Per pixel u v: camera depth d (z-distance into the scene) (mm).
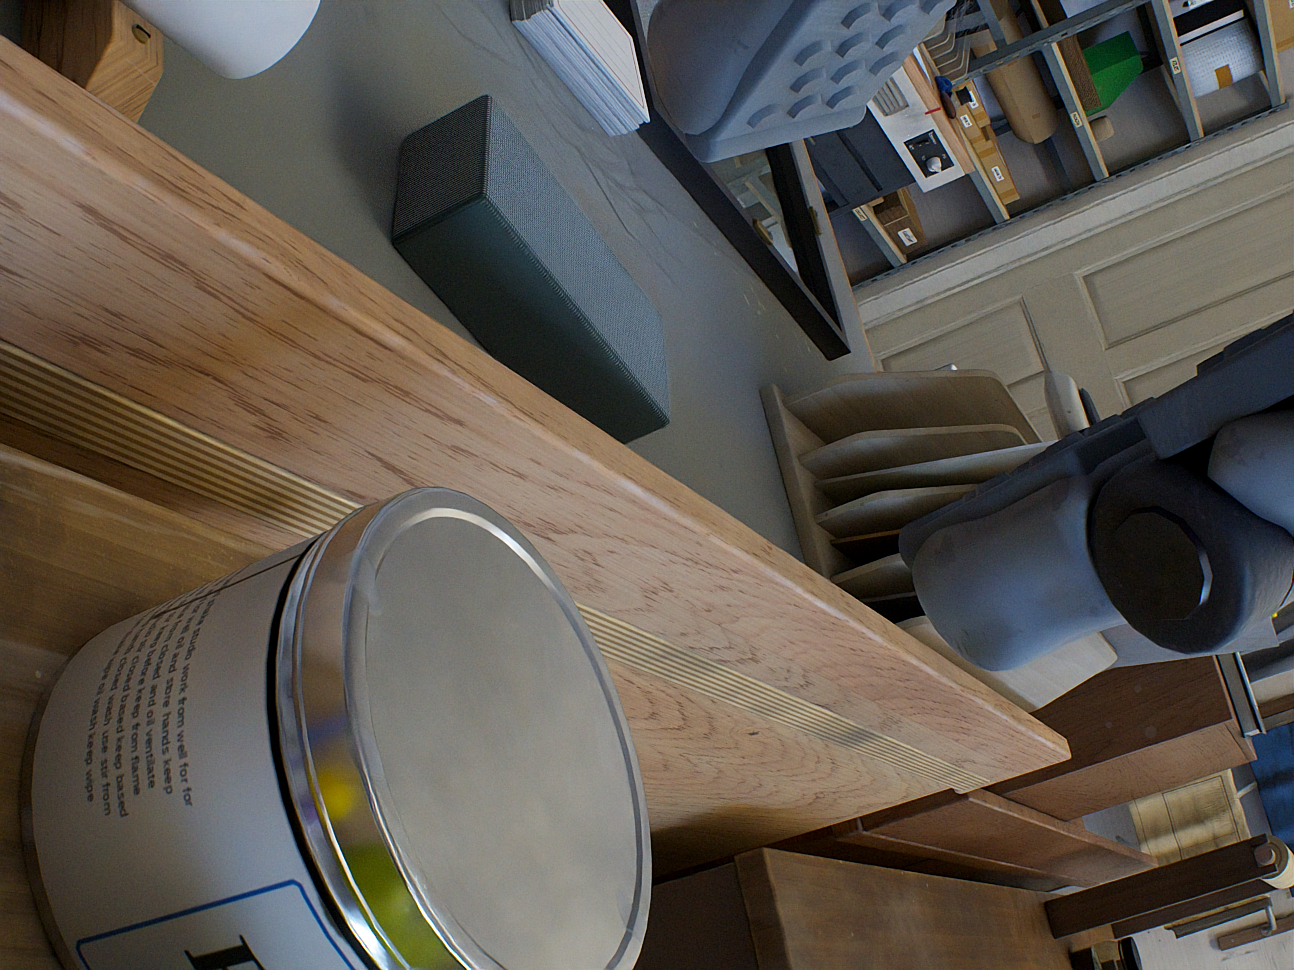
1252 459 81
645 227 931
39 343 383
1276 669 3989
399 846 279
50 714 331
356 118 613
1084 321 4814
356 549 306
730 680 809
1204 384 83
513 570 367
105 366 401
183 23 427
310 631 296
